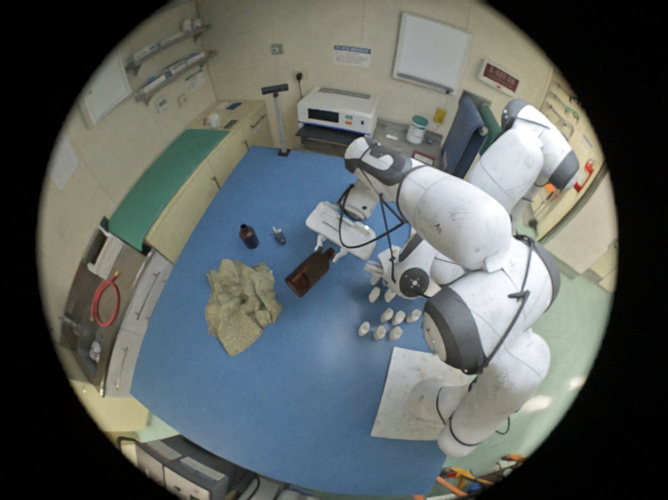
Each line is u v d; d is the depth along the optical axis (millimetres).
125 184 1099
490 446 1013
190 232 1306
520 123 278
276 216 994
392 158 357
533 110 253
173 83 1125
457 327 202
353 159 470
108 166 903
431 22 707
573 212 1244
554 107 1398
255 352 718
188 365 674
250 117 1522
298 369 695
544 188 1909
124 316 859
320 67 1251
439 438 316
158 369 649
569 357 1257
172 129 1342
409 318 744
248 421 594
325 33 1012
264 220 984
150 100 1012
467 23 626
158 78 883
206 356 698
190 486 391
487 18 499
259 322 747
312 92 1254
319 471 507
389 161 358
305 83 1390
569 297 1628
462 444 260
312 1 799
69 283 714
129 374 863
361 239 574
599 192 803
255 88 1506
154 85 887
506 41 573
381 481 474
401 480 467
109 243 978
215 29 1012
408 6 690
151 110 1066
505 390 176
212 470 608
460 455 258
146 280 1013
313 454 543
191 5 695
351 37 1002
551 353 1354
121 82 612
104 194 939
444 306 223
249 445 547
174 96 1203
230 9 849
